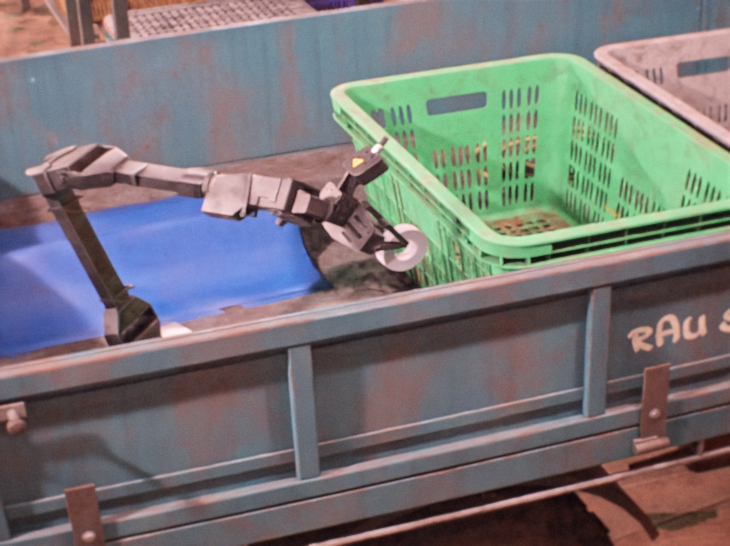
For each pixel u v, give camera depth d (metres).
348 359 2.154
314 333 2.093
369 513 2.276
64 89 3.104
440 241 2.520
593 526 2.546
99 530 2.130
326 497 2.236
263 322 2.077
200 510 2.175
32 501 2.096
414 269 2.730
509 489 2.469
